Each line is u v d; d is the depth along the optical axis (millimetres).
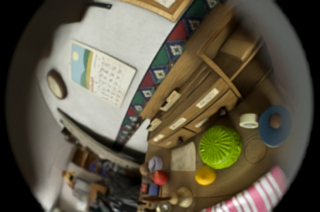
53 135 881
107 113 554
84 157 1849
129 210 385
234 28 167
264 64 135
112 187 704
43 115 602
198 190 184
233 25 161
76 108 572
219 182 150
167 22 217
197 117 261
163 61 313
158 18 210
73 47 254
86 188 1346
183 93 311
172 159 379
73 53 275
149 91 410
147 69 340
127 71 338
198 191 181
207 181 148
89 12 165
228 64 186
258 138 121
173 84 351
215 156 154
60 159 1088
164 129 324
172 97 340
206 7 157
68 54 277
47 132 709
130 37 257
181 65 296
